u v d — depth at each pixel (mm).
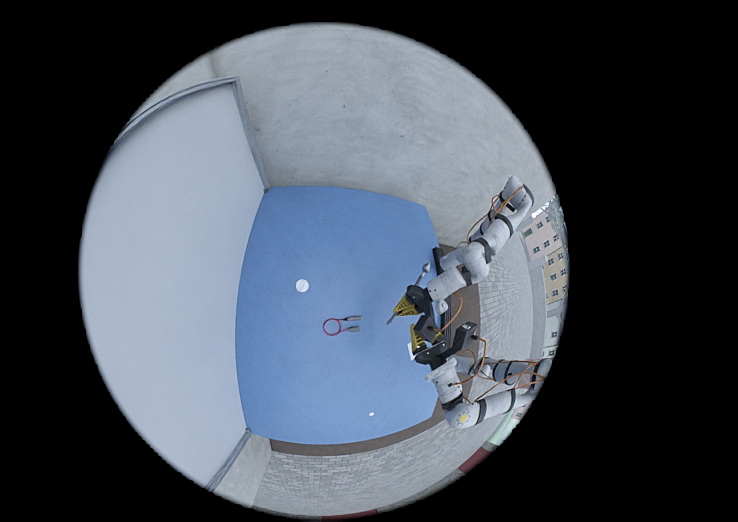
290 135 542
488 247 165
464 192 658
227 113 207
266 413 439
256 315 603
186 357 229
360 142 579
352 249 717
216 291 452
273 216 761
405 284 676
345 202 810
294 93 276
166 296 201
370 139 545
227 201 459
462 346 159
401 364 551
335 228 749
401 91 187
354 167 779
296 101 326
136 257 100
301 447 743
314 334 594
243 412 419
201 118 123
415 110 267
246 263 674
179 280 257
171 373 145
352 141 580
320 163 766
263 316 604
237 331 572
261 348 558
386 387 512
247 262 675
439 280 302
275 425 413
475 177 461
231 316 554
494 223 150
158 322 158
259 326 589
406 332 602
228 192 448
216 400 282
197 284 341
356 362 559
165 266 200
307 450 724
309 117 432
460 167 472
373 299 648
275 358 549
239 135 356
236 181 482
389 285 671
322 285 659
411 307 410
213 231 409
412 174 723
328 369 546
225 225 483
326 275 673
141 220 99
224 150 318
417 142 465
